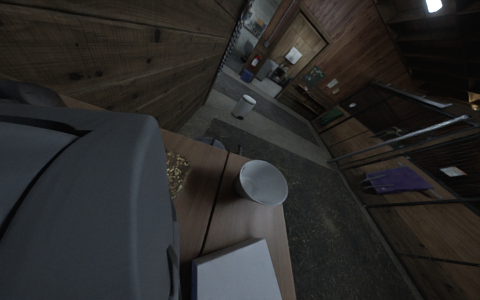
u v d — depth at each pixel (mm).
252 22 7035
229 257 127
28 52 159
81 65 217
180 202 156
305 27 5722
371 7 2708
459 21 1934
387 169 2470
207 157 223
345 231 1750
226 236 159
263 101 3685
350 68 3741
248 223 186
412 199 2161
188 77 718
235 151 1567
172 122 909
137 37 287
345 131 3906
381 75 3858
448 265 1693
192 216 153
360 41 3200
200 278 107
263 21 6976
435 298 1660
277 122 3158
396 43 3171
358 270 1408
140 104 436
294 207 1499
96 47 224
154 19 302
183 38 459
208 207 170
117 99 330
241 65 5368
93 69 238
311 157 2881
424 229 1971
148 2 266
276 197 183
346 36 3132
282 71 7389
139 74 356
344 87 4243
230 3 698
